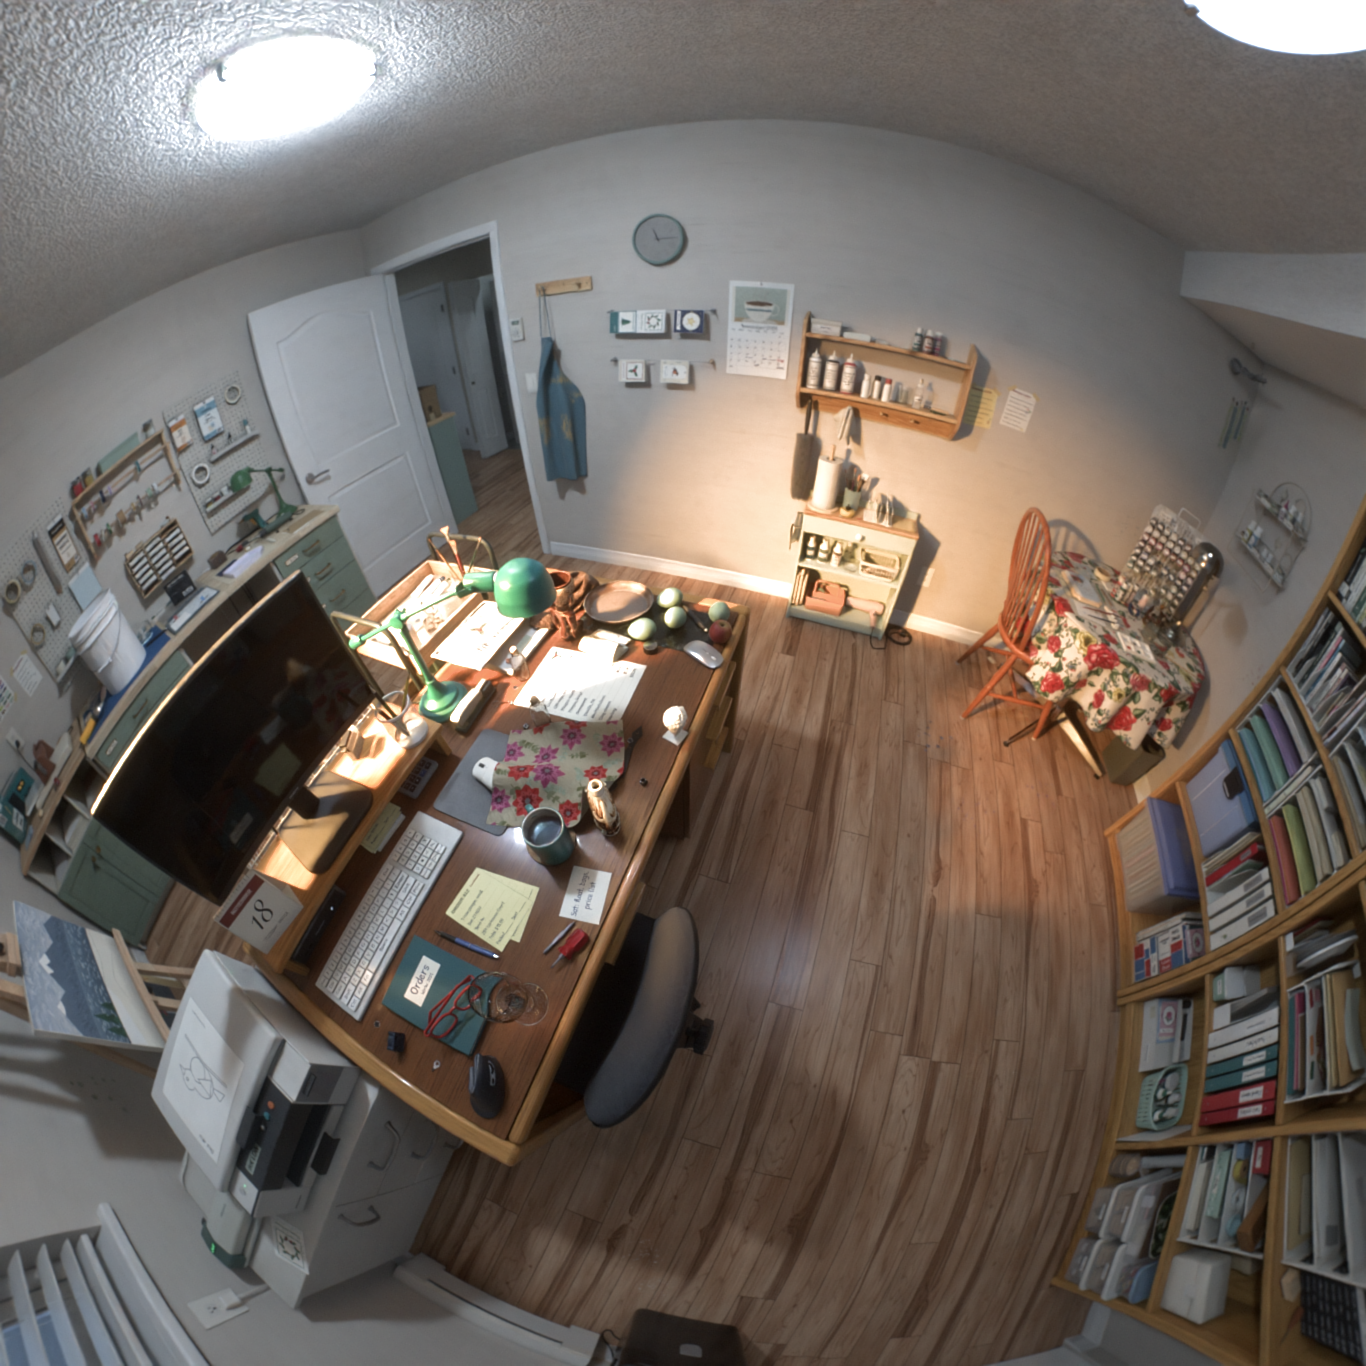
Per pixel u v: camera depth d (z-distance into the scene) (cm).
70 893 52.7
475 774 89.2
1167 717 123.3
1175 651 124.9
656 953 69.3
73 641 64.2
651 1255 64.9
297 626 59.7
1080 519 161.0
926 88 36.5
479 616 117.2
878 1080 102.0
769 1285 55.5
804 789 173.7
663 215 125.8
